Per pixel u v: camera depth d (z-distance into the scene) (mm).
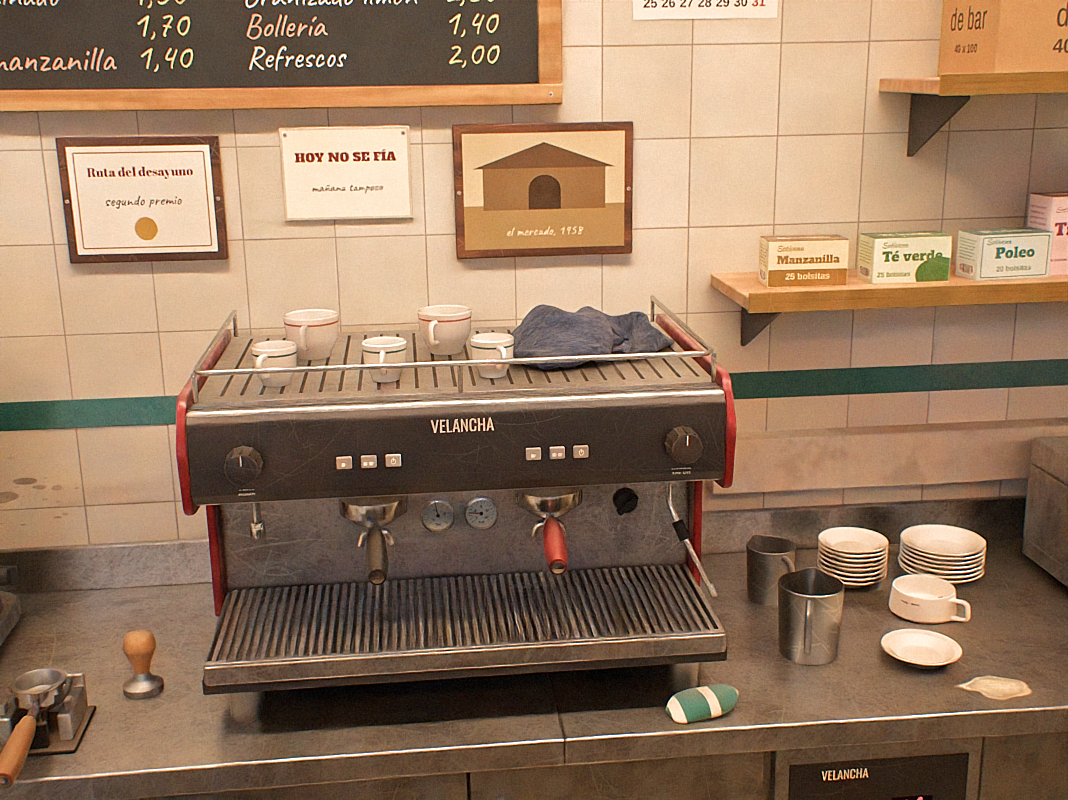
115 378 2061
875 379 2206
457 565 1886
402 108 1998
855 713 1696
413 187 2032
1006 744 1751
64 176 1954
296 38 1931
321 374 1745
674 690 1761
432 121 2008
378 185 2017
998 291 1932
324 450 1603
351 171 2007
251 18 1917
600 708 1717
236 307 2052
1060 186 2153
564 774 1687
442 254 2066
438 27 1950
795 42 2039
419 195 2037
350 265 2055
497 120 2019
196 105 1932
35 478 2091
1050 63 1878
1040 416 2263
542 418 1625
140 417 2080
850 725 1681
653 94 2035
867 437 2178
